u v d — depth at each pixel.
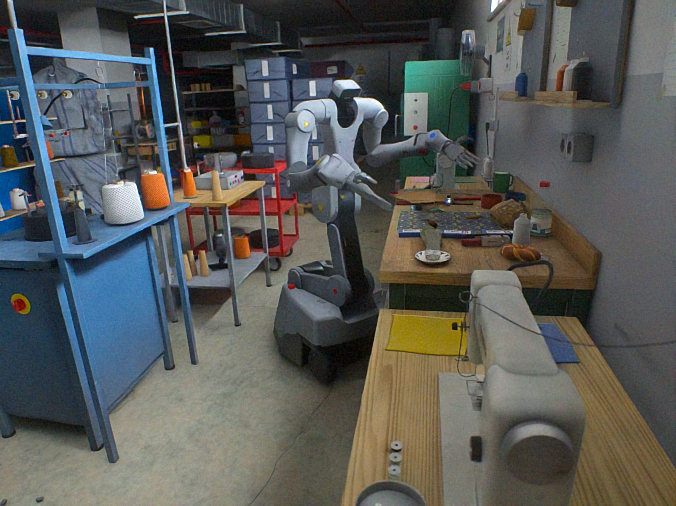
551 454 0.501
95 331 1.908
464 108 3.995
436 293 1.352
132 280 2.156
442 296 1.352
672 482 0.725
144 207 2.097
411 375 1.048
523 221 1.447
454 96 3.977
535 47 1.872
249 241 4.077
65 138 4.488
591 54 1.236
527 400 0.534
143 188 2.062
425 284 1.349
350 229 2.272
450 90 3.967
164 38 9.624
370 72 10.801
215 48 12.249
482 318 0.753
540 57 1.790
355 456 0.817
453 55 3.988
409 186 3.137
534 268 1.315
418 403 0.952
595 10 1.205
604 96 1.145
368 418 0.913
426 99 3.970
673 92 0.870
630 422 0.866
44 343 1.786
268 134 5.338
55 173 4.609
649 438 0.822
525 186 2.072
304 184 1.875
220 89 8.704
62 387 1.847
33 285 1.702
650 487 0.719
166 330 2.425
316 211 2.266
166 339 2.427
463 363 1.085
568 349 1.118
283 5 6.848
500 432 0.542
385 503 0.715
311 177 1.793
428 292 1.355
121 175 6.524
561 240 1.514
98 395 1.733
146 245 2.256
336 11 7.521
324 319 2.185
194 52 10.484
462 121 4.032
